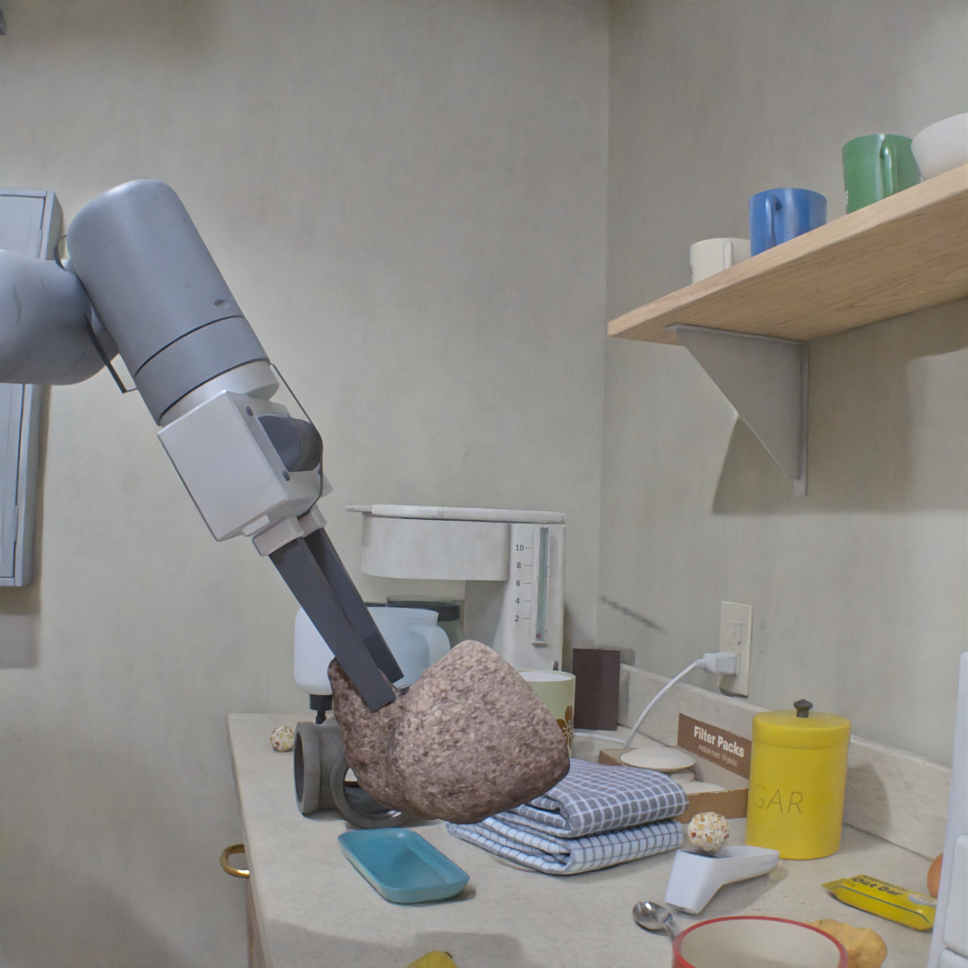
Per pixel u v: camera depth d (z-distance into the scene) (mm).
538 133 1612
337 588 560
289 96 1477
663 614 1385
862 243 694
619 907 692
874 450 951
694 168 1344
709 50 1302
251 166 1455
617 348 1586
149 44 1404
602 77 1656
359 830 814
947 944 266
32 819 1315
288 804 929
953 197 576
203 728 1407
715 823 705
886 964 569
